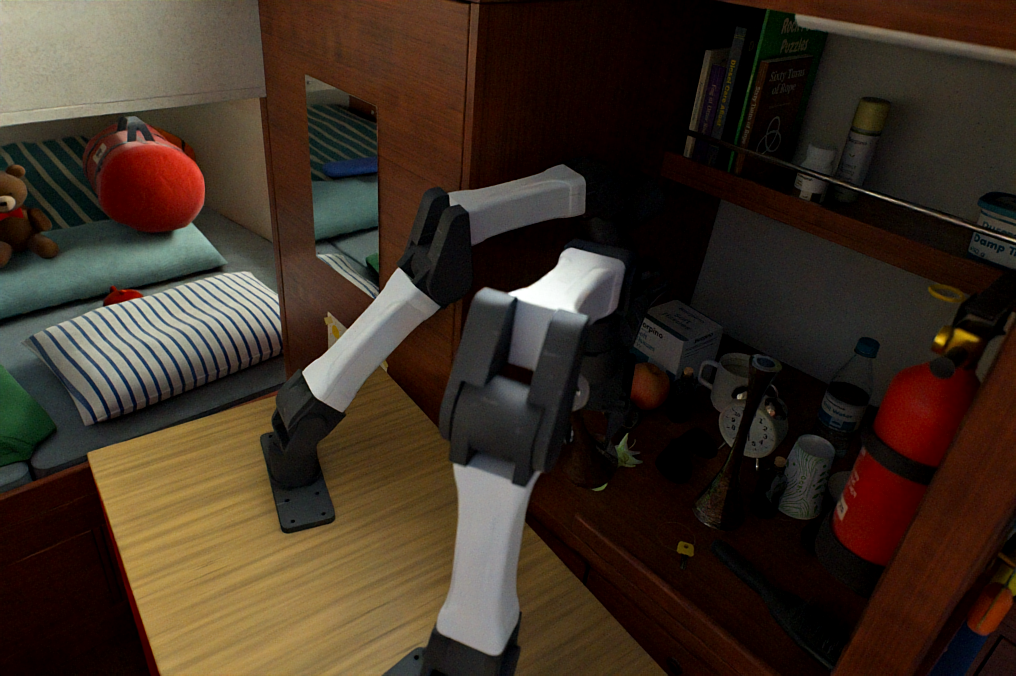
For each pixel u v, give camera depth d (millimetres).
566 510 1064
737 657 853
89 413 1540
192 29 1239
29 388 1696
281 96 1321
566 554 1078
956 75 1138
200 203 2166
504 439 549
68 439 1566
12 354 1804
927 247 990
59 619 1643
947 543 564
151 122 3020
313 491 997
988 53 529
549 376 542
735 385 1252
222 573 883
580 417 776
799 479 1065
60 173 2676
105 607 1714
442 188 1037
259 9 1285
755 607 944
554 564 936
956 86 1141
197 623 823
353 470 1053
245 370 1821
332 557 917
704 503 1061
